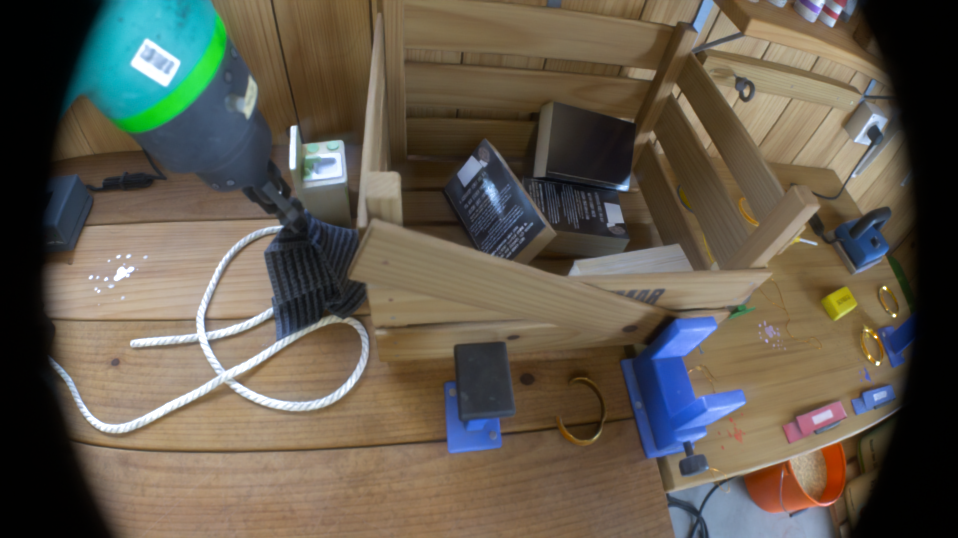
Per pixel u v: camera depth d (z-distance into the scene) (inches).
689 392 19.30
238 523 15.67
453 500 17.56
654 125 26.94
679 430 18.19
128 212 22.98
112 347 18.49
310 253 19.81
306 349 20.28
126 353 18.50
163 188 24.35
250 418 18.06
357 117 27.32
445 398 19.77
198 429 17.36
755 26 16.71
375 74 17.16
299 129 27.56
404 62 22.46
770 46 26.25
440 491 17.69
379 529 16.51
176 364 18.74
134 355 18.54
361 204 13.20
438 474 18.06
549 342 20.42
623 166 26.60
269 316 20.67
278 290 19.01
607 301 16.84
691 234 23.68
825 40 17.55
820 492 46.05
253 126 12.25
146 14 7.25
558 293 15.79
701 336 18.48
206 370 18.86
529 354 21.86
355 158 27.96
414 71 23.14
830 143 34.48
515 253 21.54
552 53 23.32
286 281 19.15
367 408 19.18
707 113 21.79
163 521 15.01
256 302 21.22
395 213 12.35
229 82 10.25
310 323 20.44
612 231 24.41
